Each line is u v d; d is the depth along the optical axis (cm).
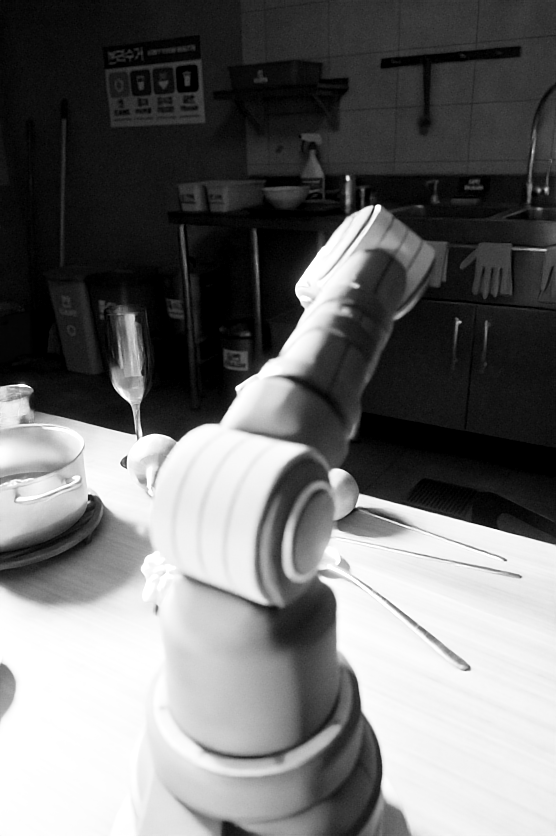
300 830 30.9
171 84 341.8
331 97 299.0
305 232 328.6
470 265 227.8
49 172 407.6
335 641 31.7
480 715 51.8
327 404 31.7
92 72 366.2
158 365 369.3
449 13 263.7
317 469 29.2
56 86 382.9
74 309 362.2
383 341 36.6
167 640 30.7
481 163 275.2
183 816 31.1
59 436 82.2
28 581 69.7
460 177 279.9
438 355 243.7
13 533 70.1
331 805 31.8
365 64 287.1
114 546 75.1
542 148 261.7
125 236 391.9
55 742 50.8
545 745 49.1
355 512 80.0
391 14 275.1
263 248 344.4
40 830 44.3
